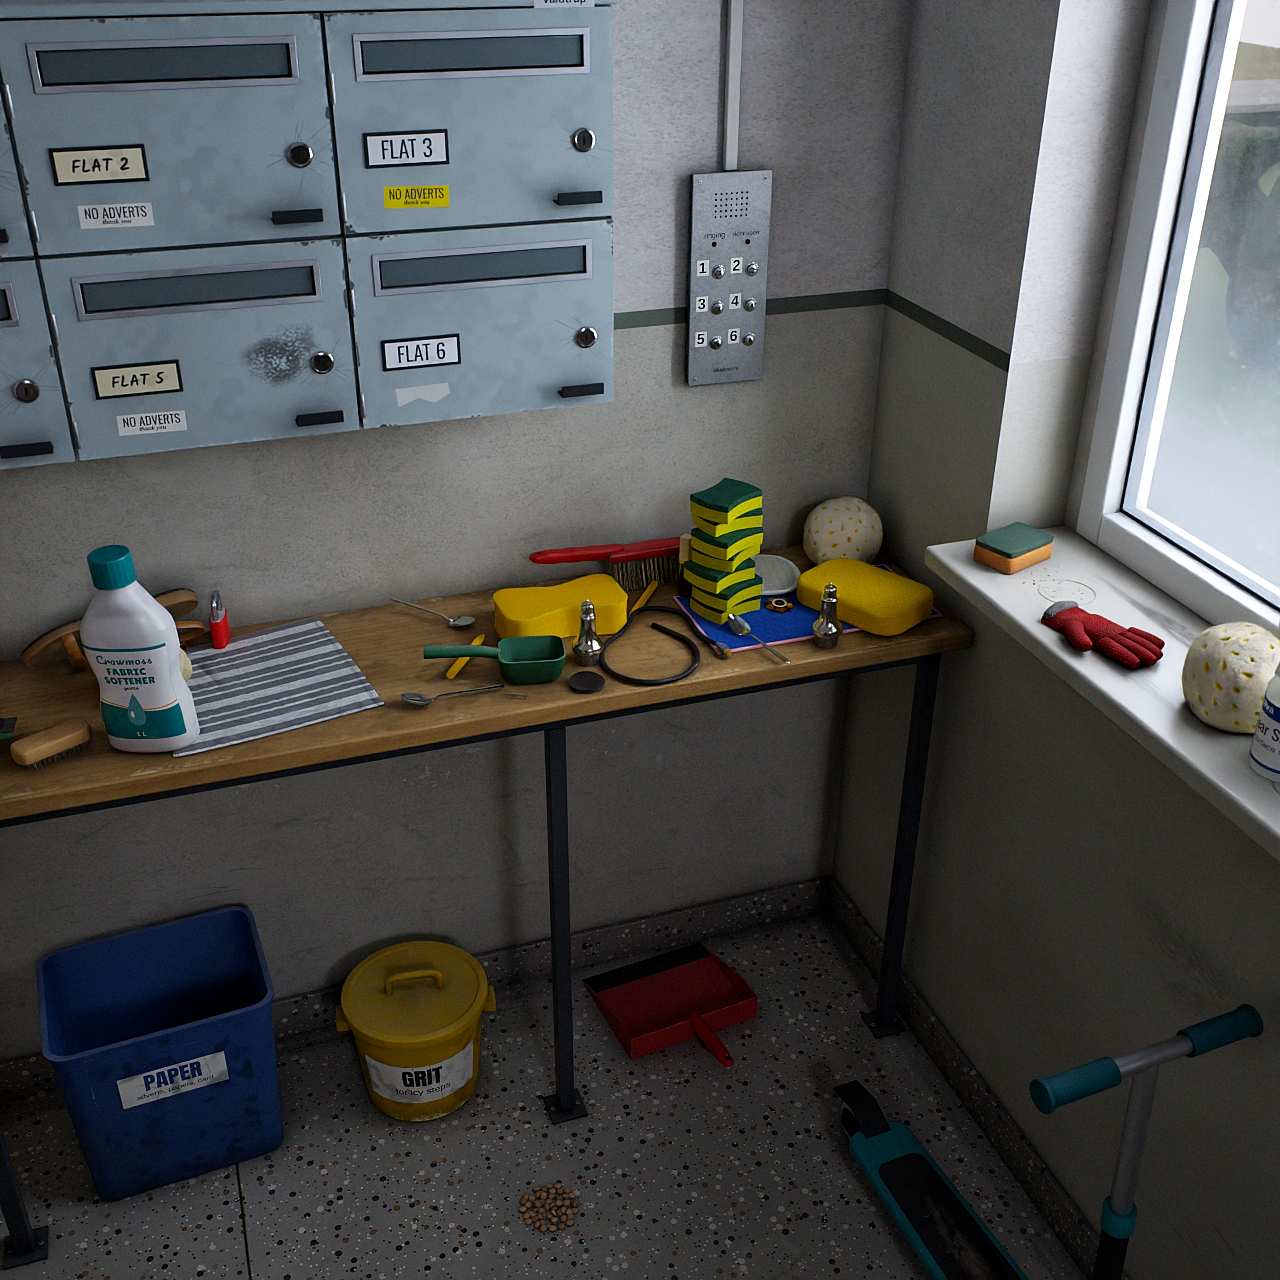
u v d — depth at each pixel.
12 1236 2.011
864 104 1.991
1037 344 1.858
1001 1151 2.197
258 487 1.959
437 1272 2.018
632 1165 2.186
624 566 2.217
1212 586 1.737
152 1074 2.023
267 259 1.577
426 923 2.421
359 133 1.547
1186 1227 1.786
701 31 1.868
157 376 1.595
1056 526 2.016
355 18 1.492
